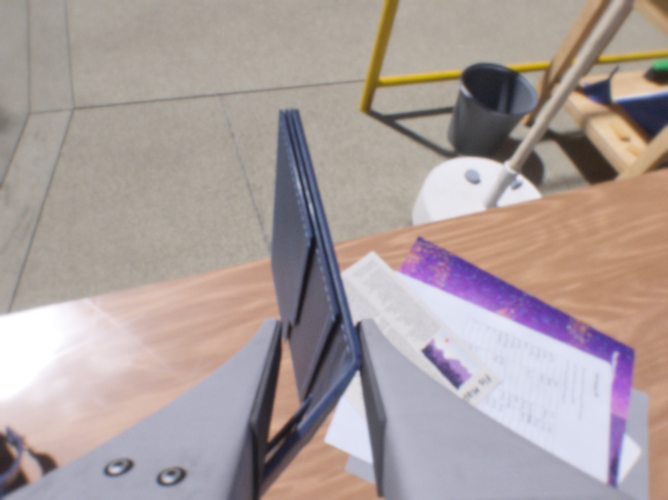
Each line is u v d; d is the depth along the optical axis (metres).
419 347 0.515
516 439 0.071
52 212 1.342
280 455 0.095
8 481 0.361
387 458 0.075
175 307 0.499
